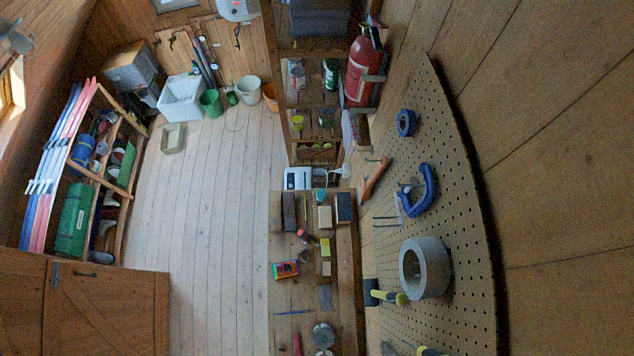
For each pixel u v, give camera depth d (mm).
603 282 108
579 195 146
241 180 2297
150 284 1598
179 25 1842
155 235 2058
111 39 1786
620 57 86
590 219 131
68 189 1427
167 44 2047
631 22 70
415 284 408
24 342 465
